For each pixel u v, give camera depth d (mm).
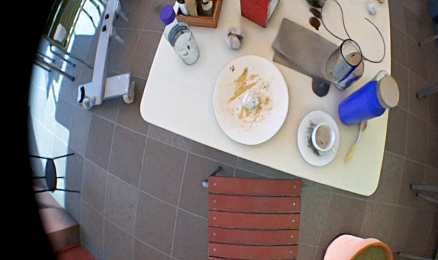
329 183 555
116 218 1255
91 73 1372
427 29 1417
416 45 1391
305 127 556
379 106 379
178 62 591
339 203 1268
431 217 1230
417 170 1279
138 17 1413
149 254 1232
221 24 602
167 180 1288
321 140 550
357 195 1271
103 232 1240
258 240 821
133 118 1329
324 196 1274
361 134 568
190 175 1291
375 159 560
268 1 487
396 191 1267
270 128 551
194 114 575
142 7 1422
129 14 1419
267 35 597
